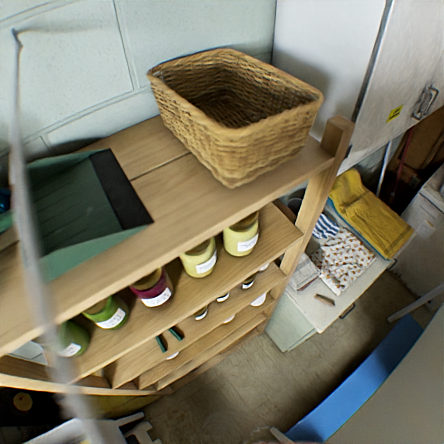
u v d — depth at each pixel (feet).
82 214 1.229
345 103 1.658
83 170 1.430
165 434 4.277
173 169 1.426
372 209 4.145
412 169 6.369
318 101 1.144
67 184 1.364
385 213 4.076
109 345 1.624
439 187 4.494
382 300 5.905
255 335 5.275
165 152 1.518
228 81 1.739
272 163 1.355
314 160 1.460
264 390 4.834
